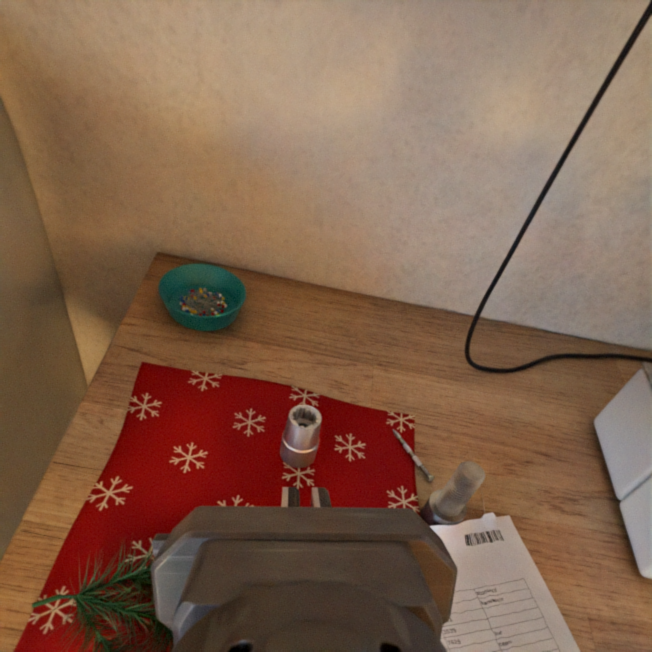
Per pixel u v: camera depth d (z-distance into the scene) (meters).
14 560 0.332
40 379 0.591
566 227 0.492
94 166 0.491
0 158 0.460
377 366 0.500
